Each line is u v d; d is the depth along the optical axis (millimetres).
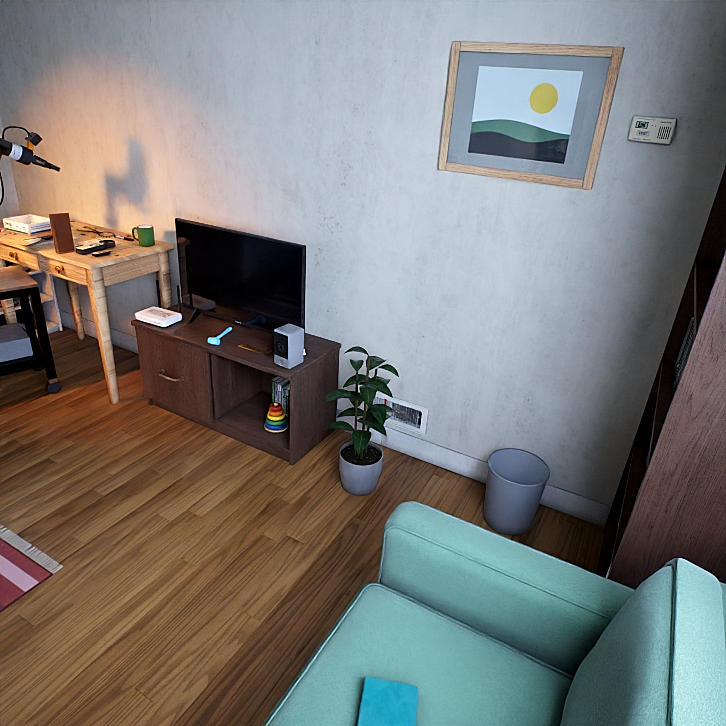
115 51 2605
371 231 2284
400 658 1197
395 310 2365
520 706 1112
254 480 2366
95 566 1893
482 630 1310
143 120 2676
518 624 1247
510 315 2120
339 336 2565
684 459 1175
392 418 2594
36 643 1620
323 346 2506
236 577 1894
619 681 839
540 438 2247
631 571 1334
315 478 2405
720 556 1212
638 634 866
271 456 2527
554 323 2047
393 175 2147
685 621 833
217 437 2633
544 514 2291
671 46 1582
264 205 2504
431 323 2302
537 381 2164
